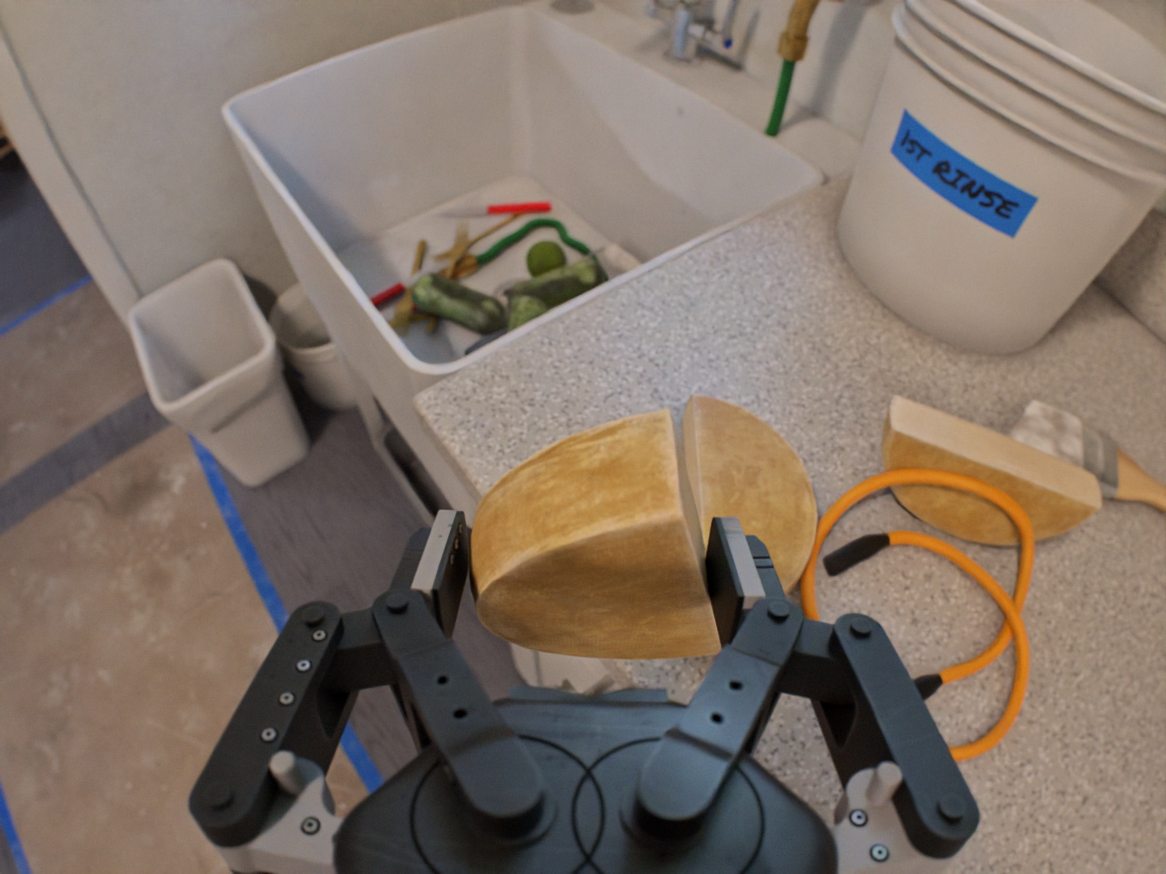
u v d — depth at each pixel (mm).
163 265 1196
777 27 680
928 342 452
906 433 321
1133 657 317
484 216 1038
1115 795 271
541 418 400
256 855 90
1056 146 295
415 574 155
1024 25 399
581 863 86
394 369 534
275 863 91
